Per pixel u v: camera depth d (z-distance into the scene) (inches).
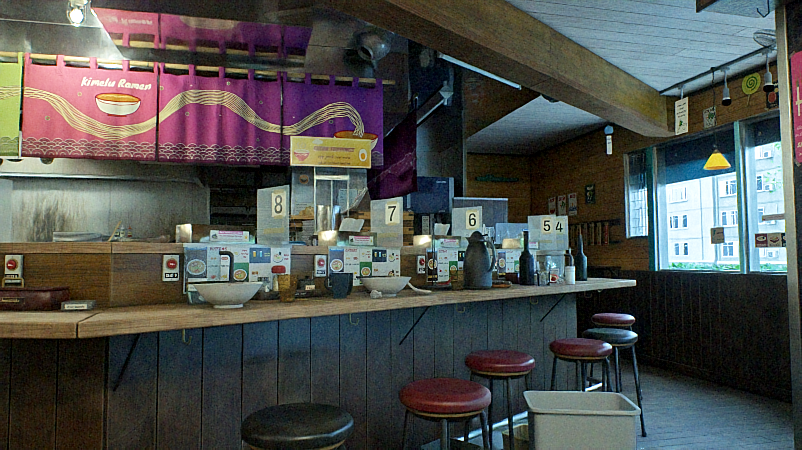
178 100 134.17
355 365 91.49
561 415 79.32
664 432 131.12
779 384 159.40
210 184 246.79
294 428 56.31
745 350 170.81
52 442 64.09
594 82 154.48
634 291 222.07
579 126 242.36
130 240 70.66
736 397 163.49
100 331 52.23
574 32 141.33
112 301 67.27
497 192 303.47
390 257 101.46
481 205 218.27
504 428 121.22
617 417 78.45
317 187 248.73
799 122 98.00
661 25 137.04
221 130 136.75
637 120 179.32
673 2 124.65
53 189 251.55
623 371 202.22
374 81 147.04
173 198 263.61
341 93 144.01
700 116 189.58
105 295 67.18
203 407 72.46
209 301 64.84
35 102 126.87
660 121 190.72
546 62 135.58
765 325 164.14
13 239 246.50
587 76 151.49
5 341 65.17
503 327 122.78
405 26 106.31
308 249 88.44
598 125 240.59
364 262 96.82
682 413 147.07
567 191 271.46
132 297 68.97
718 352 180.92
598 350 108.12
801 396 96.55
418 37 111.63
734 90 175.92
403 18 102.76
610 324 162.22
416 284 106.52
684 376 193.04
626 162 229.22
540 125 240.41
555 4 125.69
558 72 139.73
